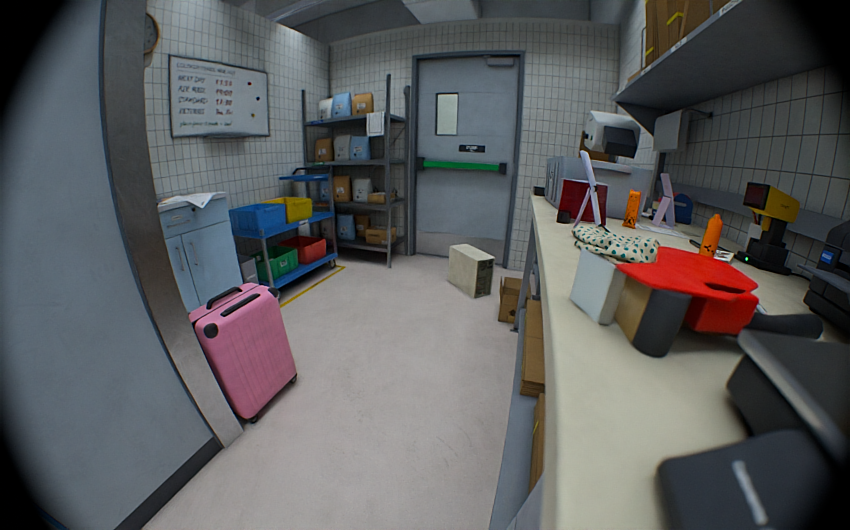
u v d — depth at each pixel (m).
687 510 0.060
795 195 0.383
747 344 0.104
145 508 0.500
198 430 0.754
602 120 1.139
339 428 1.042
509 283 2.033
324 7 3.231
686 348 0.175
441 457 0.944
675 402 0.128
